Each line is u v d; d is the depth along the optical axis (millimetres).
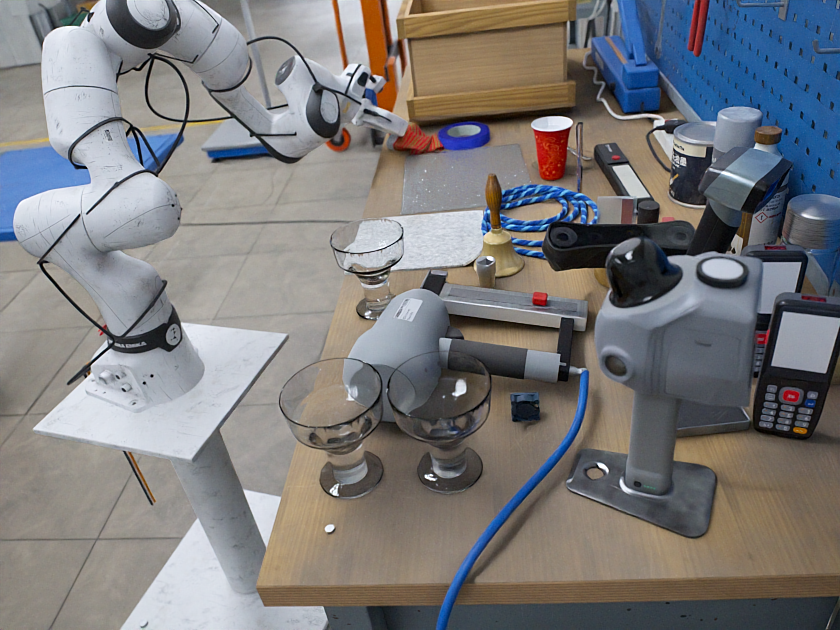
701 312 512
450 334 881
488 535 650
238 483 1424
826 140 863
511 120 1667
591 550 650
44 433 1172
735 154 796
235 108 1334
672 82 1566
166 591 1582
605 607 804
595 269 1026
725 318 505
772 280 738
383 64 3732
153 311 1129
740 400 547
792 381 693
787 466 704
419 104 1610
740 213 816
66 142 1011
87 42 1029
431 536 685
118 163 1025
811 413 705
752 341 509
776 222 968
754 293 519
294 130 1361
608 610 807
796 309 647
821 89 866
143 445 1110
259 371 1242
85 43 1026
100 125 1020
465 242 1174
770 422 732
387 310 870
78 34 1023
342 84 1418
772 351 682
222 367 1263
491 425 806
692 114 1413
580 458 739
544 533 672
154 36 1058
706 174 782
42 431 1170
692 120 1416
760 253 725
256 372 1238
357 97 1444
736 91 1167
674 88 1550
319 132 1347
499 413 821
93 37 1040
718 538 644
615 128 1546
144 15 1036
